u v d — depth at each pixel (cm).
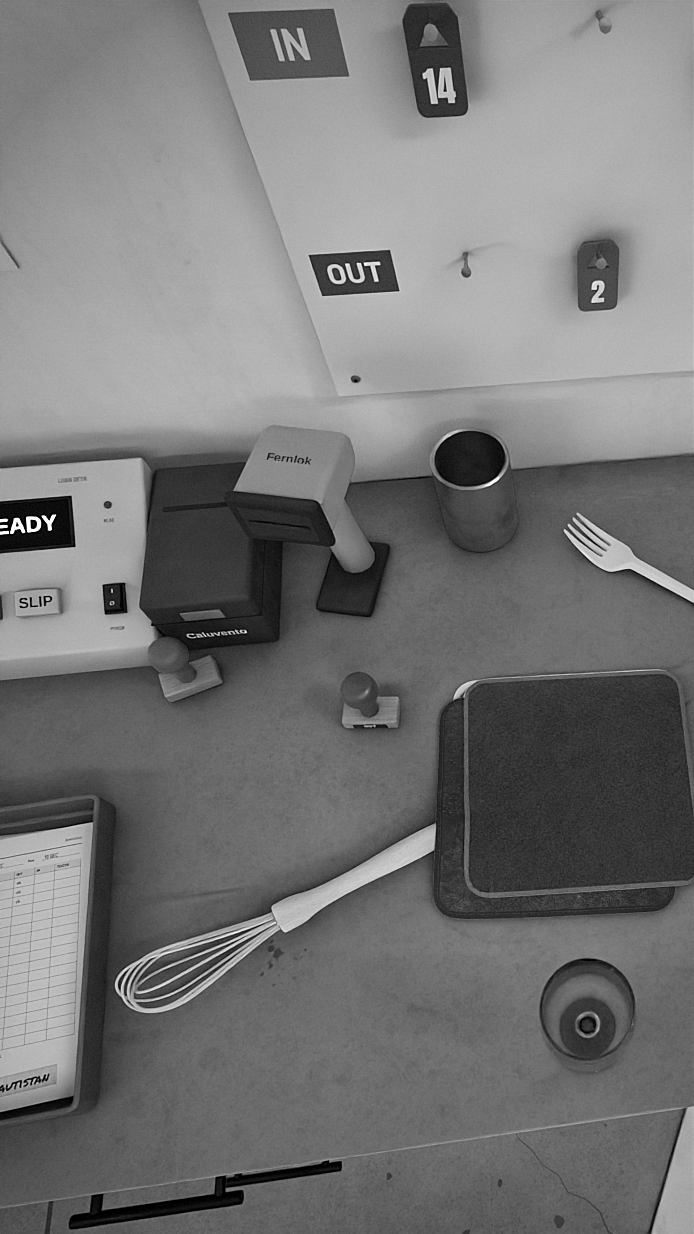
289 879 68.1
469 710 73.8
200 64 50.5
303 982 64.9
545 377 74.3
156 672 75.3
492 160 56.6
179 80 51.1
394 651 76.9
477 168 57.0
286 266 63.0
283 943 66.1
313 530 62.6
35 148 53.5
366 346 68.9
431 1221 136.0
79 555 72.5
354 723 72.3
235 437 77.7
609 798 70.8
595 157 57.3
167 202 57.6
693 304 69.3
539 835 69.3
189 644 75.1
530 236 62.0
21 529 72.2
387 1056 62.9
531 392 77.4
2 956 64.3
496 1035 63.8
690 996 65.3
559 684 75.2
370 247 61.1
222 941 66.0
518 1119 61.5
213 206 58.3
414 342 69.2
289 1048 63.0
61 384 69.9
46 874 66.9
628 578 80.9
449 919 67.2
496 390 76.6
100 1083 61.6
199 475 74.8
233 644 76.0
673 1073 63.0
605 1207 137.6
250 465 62.4
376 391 73.3
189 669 72.3
